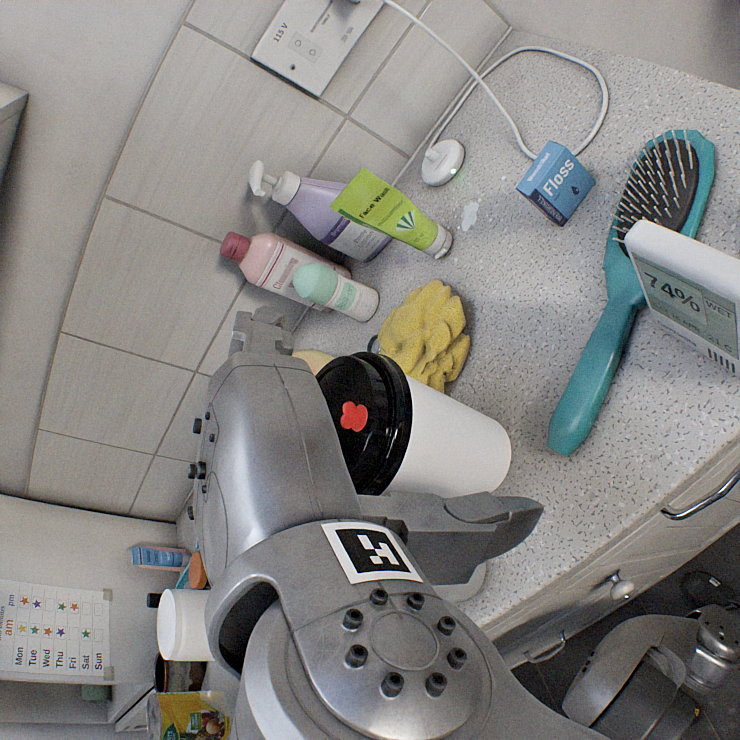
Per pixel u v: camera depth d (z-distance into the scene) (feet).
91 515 2.543
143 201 1.541
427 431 0.847
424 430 0.841
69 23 1.075
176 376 2.132
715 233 0.776
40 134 1.267
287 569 0.305
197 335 2.018
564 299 1.049
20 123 1.216
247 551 0.331
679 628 1.553
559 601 1.590
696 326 0.671
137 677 2.014
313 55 1.348
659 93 0.930
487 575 1.009
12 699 2.314
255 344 0.582
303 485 0.396
